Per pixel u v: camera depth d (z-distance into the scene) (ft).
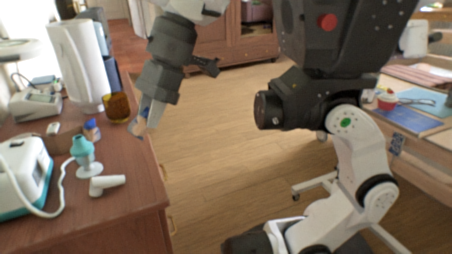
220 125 8.106
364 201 2.817
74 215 1.754
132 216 1.785
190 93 10.451
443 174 5.799
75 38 2.603
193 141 7.387
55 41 2.594
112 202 1.842
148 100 1.859
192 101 9.771
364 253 3.613
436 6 10.440
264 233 3.352
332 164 6.263
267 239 3.261
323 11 1.767
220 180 5.937
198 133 7.751
